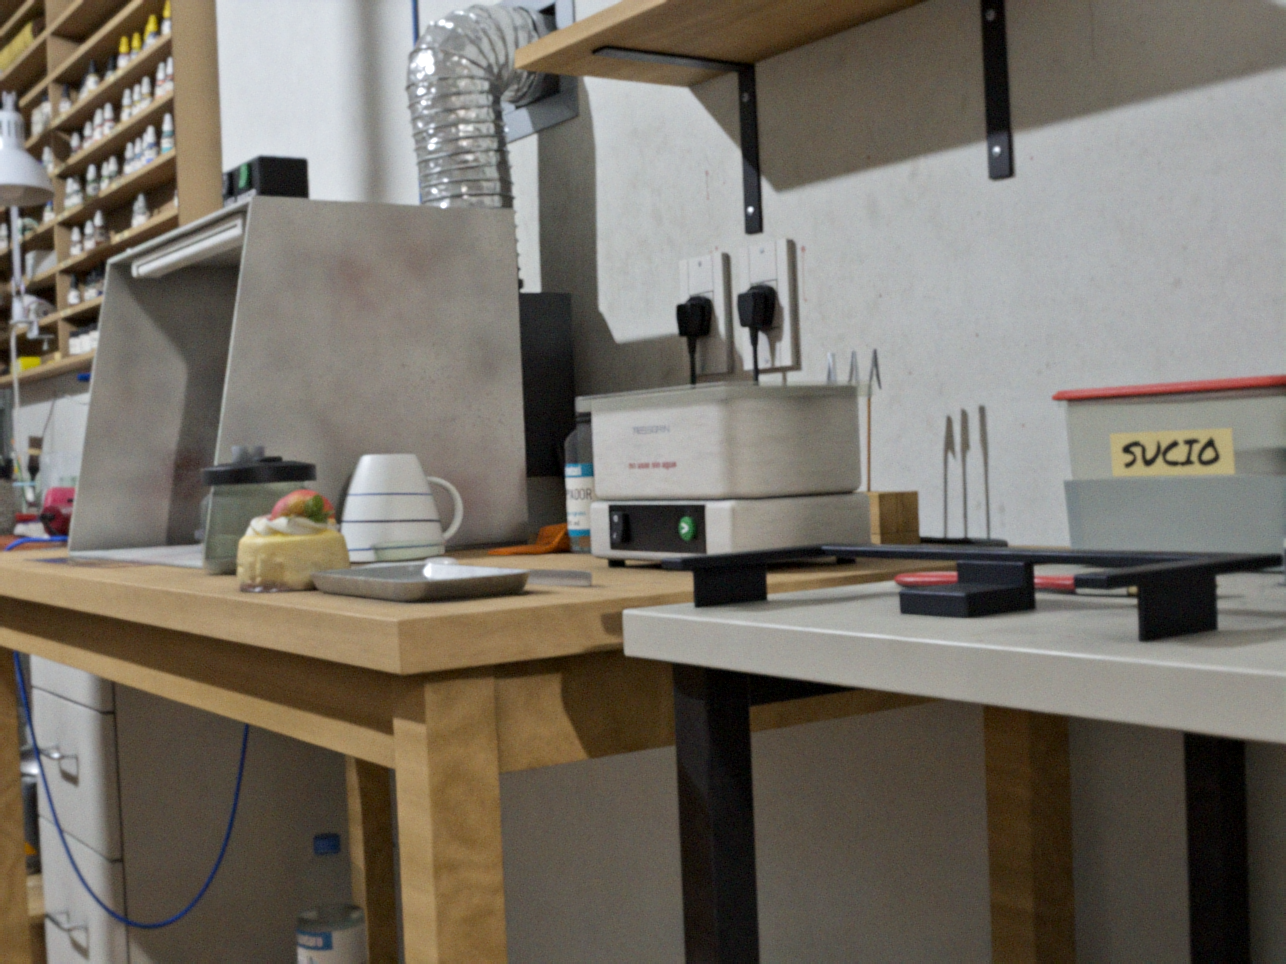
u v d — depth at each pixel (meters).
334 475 1.487
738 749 0.854
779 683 0.877
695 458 1.105
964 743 1.355
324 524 1.121
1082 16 1.217
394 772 2.283
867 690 1.105
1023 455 1.287
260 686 1.152
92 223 3.276
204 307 1.880
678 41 1.449
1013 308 1.289
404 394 1.527
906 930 1.423
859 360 1.442
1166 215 1.163
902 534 1.301
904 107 1.380
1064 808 1.196
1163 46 1.157
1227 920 1.085
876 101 1.409
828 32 1.439
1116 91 1.194
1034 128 1.262
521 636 0.908
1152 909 1.199
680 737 0.863
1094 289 1.220
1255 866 1.123
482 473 1.573
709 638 0.803
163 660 1.335
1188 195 1.146
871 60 1.412
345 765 2.300
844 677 0.721
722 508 1.083
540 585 1.066
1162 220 1.166
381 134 2.229
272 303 1.455
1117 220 1.199
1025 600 0.769
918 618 0.757
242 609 1.061
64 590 1.434
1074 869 1.260
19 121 2.945
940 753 1.379
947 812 1.374
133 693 2.133
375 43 2.233
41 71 3.664
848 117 1.440
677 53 1.493
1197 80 1.135
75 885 2.269
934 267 1.360
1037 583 0.856
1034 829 1.178
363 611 0.925
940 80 1.344
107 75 3.136
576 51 1.469
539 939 1.963
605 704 0.986
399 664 0.867
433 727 0.907
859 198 1.433
